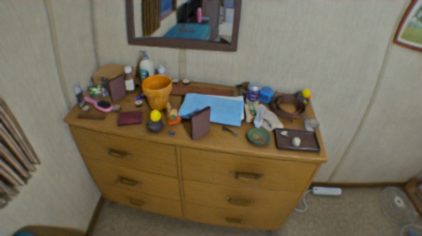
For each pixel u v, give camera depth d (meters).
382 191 1.646
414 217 1.391
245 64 1.192
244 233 1.433
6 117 0.560
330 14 0.928
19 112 0.649
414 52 0.899
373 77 1.081
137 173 1.136
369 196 1.622
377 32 0.901
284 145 0.928
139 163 1.075
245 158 0.942
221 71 1.239
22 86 0.649
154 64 1.263
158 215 1.499
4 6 0.529
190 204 1.253
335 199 1.640
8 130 0.603
